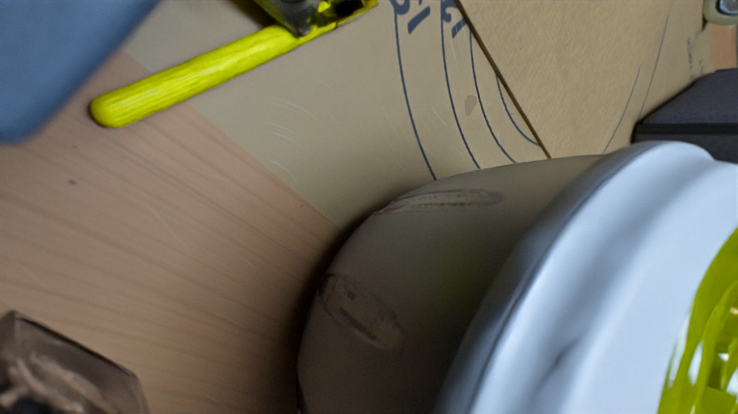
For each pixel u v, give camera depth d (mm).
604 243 108
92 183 151
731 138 402
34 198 142
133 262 163
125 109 143
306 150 202
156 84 148
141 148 158
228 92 173
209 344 189
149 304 170
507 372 97
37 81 63
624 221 112
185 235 173
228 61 160
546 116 336
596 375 94
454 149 276
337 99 208
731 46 598
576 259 106
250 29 175
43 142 141
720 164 140
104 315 161
